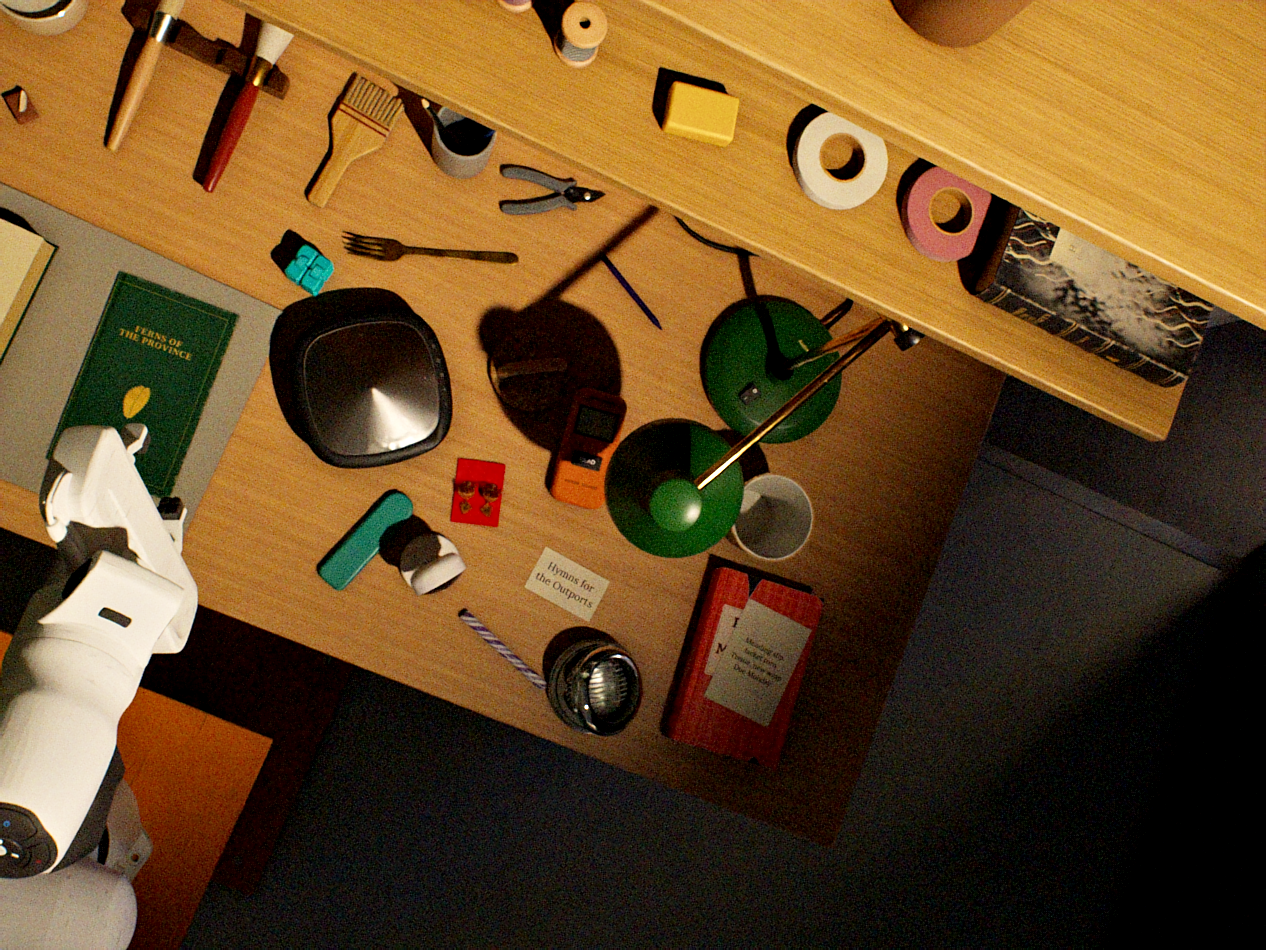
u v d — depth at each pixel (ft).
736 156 3.596
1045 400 8.693
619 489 4.150
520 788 7.854
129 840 4.675
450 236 4.963
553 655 4.974
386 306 4.901
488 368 4.971
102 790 2.813
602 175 3.536
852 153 3.668
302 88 4.873
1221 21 2.728
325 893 7.592
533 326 5.014
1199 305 3.702
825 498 5.230
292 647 7.576
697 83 3.582
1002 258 3.581
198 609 7.478
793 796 5.146
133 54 4.752
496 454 4.963
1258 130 2.735
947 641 8.470
